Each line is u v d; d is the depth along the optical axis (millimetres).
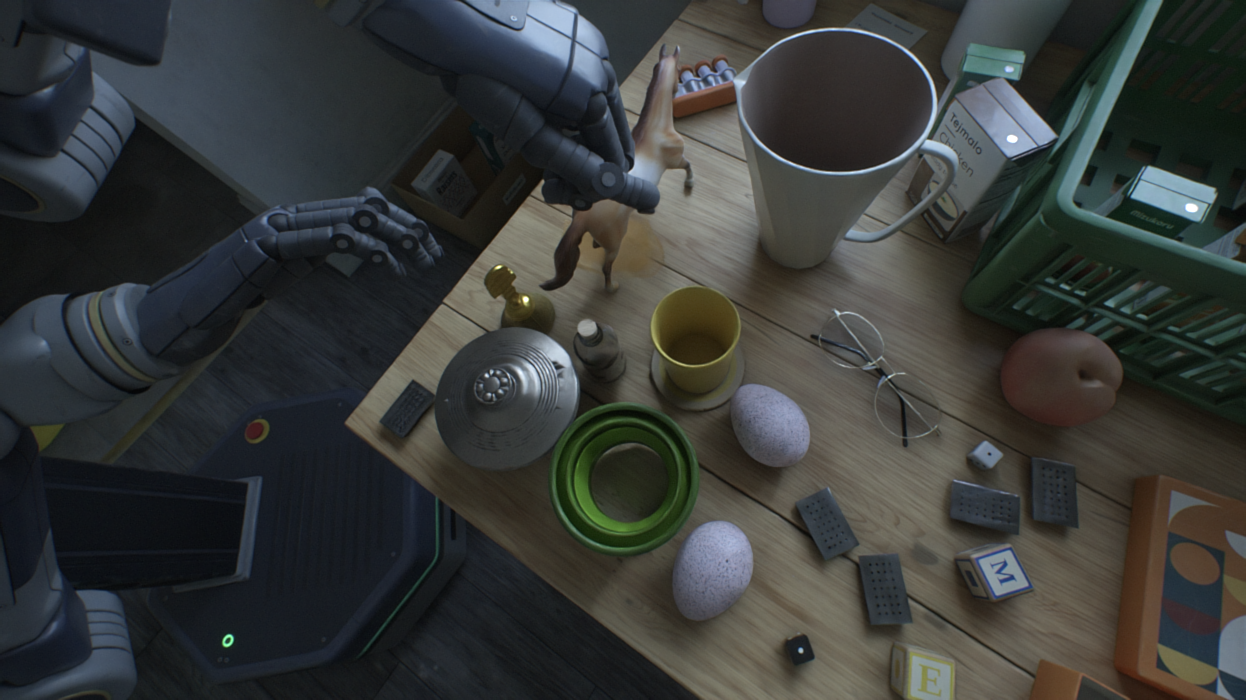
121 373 315
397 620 1052
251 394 1409
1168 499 436
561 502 452
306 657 936
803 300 554
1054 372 433
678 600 430
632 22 1040
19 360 291
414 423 541
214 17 999
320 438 1079
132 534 822
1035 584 444
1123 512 456
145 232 1644
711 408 517
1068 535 454
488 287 487
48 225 1689
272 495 1046
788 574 464
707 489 497
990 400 499
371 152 1398
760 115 467
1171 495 437
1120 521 454
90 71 340
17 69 277
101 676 446
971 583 437
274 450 1079
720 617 458
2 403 299
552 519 501
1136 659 403
